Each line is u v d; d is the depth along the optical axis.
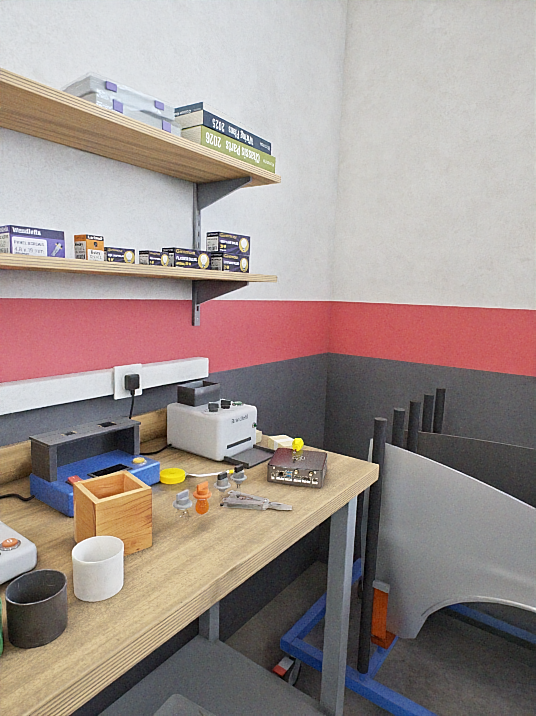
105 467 0.986
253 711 1.292
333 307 2.131
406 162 1.870
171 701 1.315
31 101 0.789
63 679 0.512
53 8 0.993
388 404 2.020
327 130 1.939
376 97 1.915
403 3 1.815
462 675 1.650
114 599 0.646
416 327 1.913
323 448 2.241
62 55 1.020
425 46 1.783
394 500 1.313
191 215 1.380
